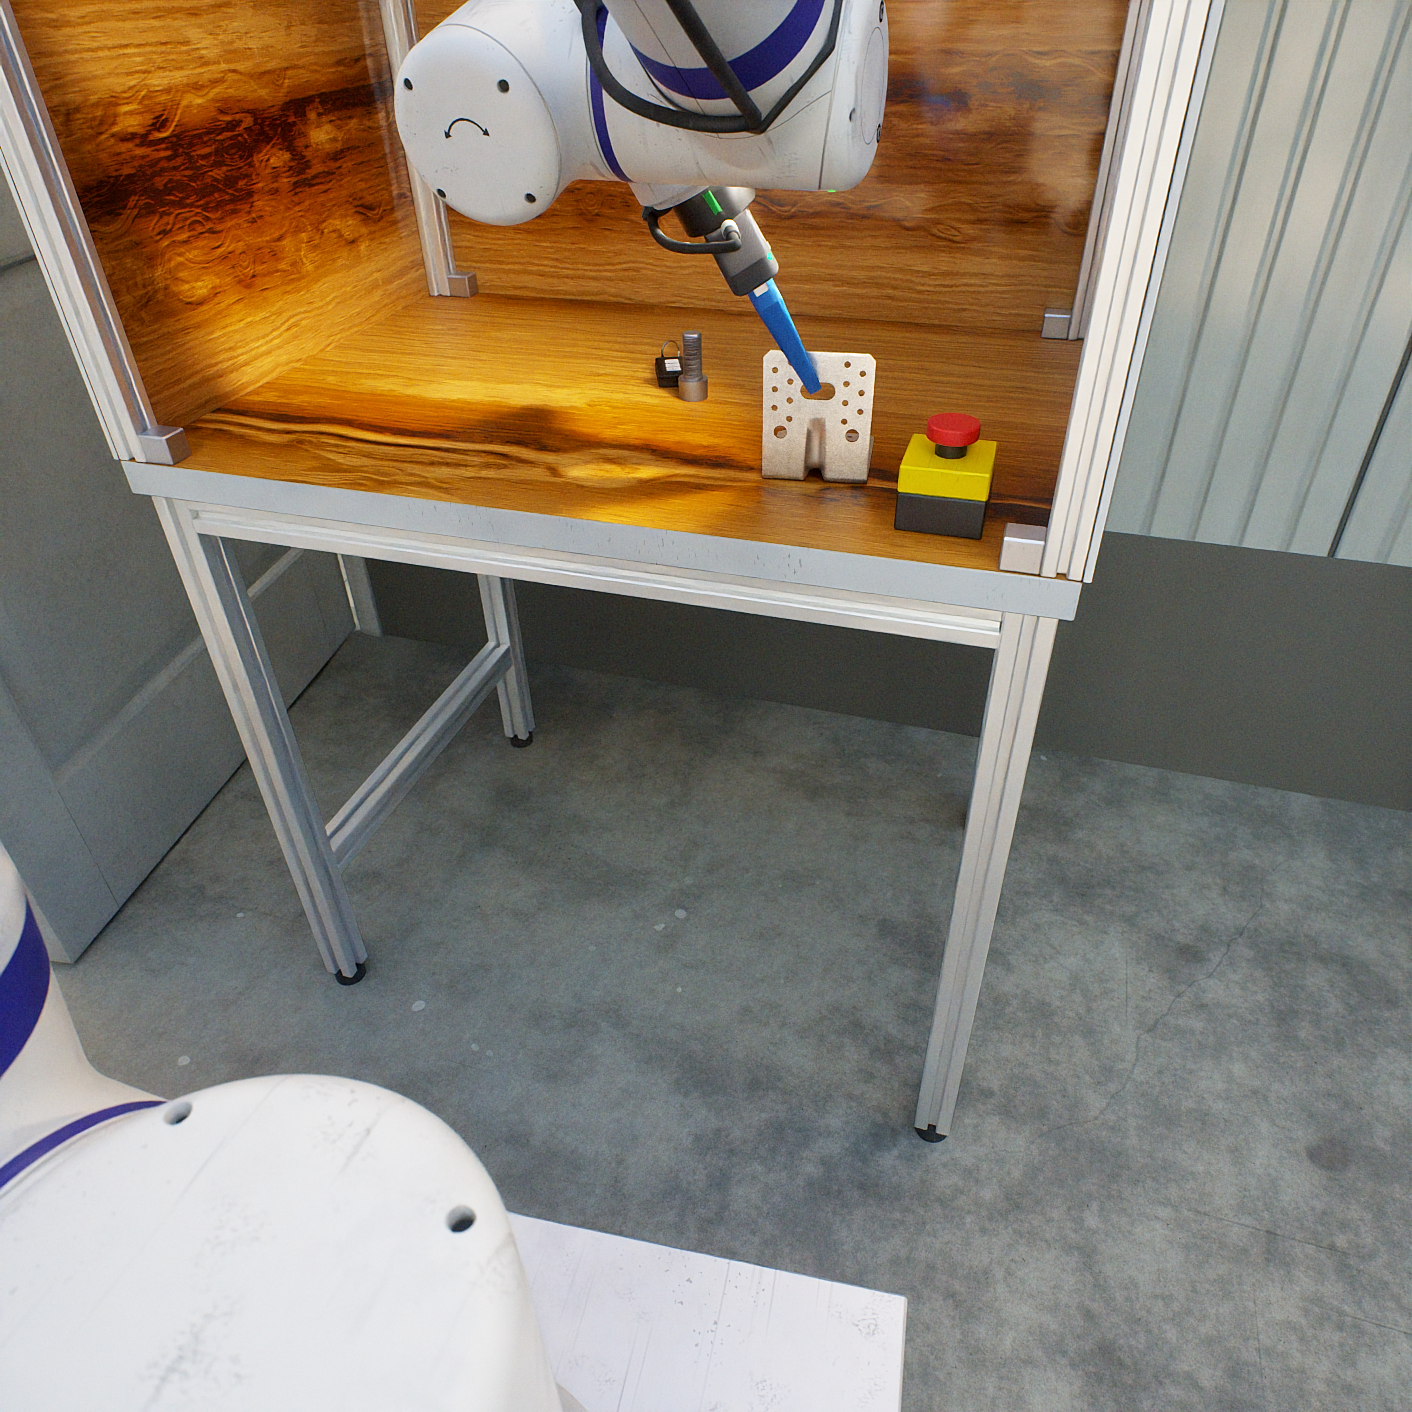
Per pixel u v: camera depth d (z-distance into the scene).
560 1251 0.545
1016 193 1.141
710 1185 1.175
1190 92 0.562
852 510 0.844
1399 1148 1.194
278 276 1.117
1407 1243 1.108
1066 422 0.986
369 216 1.246
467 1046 1.330
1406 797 1.633
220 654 1.092
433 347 1.212
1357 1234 1.116
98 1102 0.337
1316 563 1.469
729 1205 1.156
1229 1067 1.283
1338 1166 1.178
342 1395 0.240
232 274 1.054
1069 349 1.159
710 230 0.736
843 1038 1.329
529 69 0.527
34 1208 0.277
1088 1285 1.080
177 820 1.636
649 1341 0.509
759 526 0.824
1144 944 1.442
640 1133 1.228
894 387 1.073
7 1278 0.263
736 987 1.397
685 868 1.578
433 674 2.015
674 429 0.992
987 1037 1.325
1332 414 1.356
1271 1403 0.990
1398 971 1.396
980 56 1.078
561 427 1.002
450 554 0.921
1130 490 1.494
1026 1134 1.217
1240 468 1.430
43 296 1.297
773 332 0.779
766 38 0.451
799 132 0.524
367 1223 0.272
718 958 1.437
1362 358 1.309
